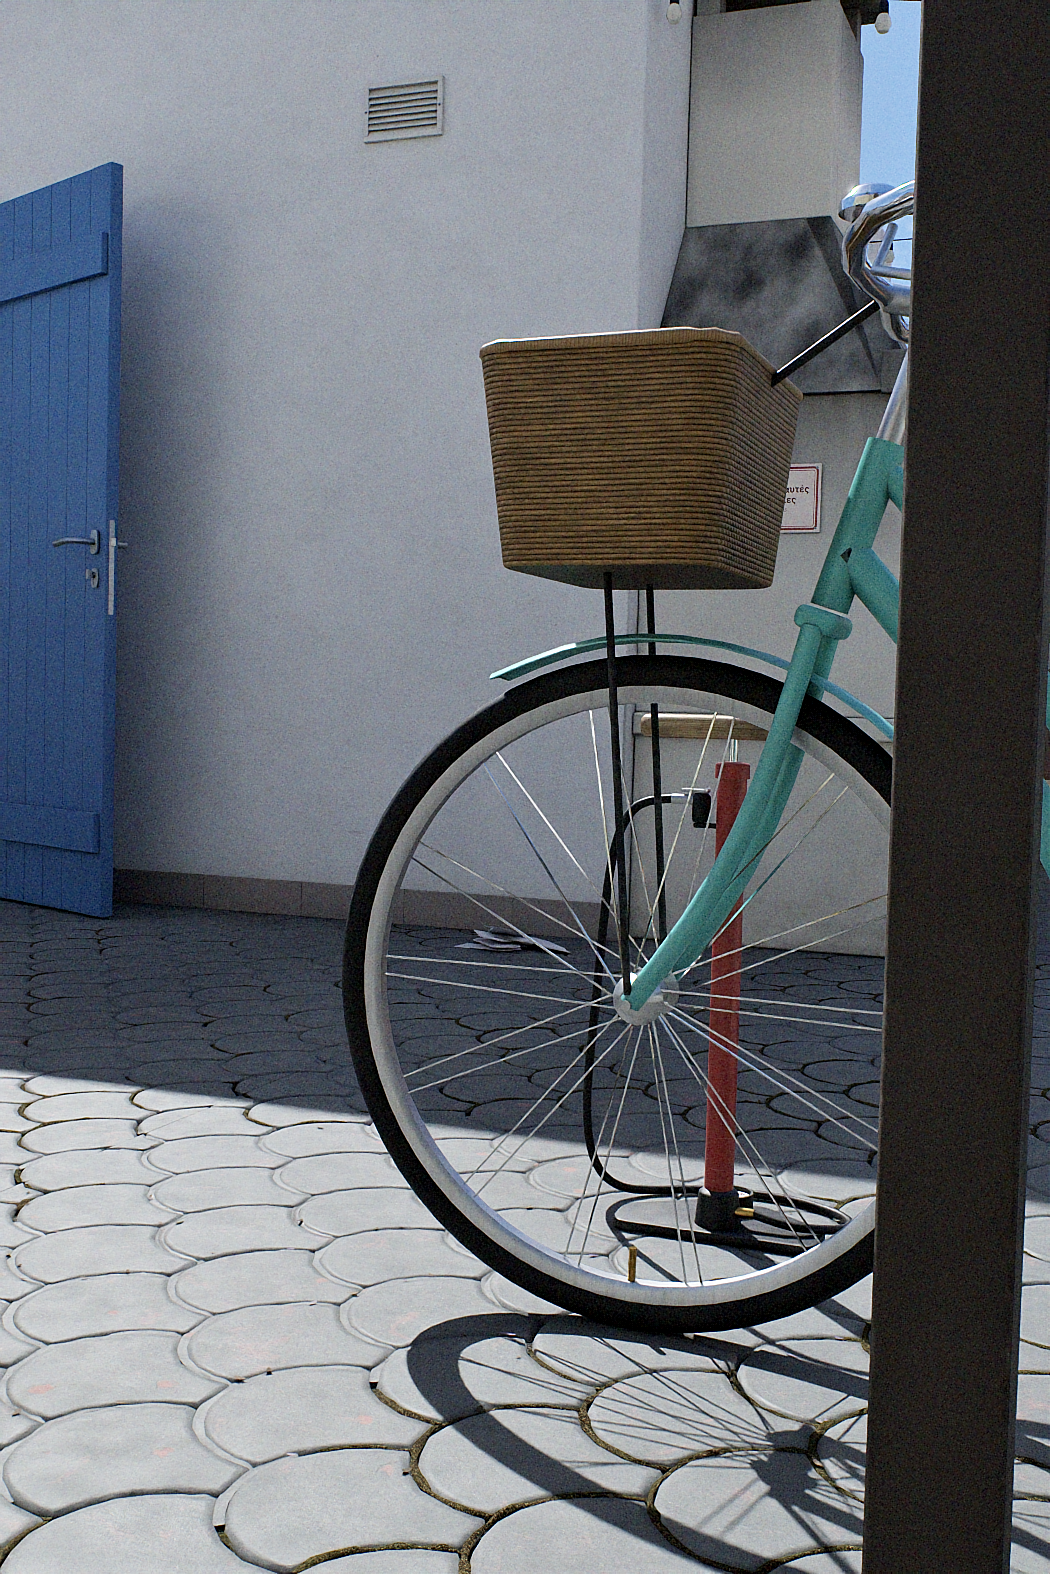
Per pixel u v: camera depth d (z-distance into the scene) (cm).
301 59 464.2
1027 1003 93.1
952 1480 94.0
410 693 458.9
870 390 416.1
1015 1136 92.2
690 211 468.0
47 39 494.7
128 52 484.7
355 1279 175.5
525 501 149.2
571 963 398.9
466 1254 185.0
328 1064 280.3
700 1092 266.7
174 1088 259.6
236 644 478.5
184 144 478.9
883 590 150.9
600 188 433.8
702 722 191.5
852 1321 167.2
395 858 170.6
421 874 459.6
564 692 162.8
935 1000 93.4
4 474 484.0
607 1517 125.2
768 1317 157.7
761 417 153.8
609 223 433.2
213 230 476.4
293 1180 211.4
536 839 446.8
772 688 155.4
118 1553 118.0
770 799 161.0
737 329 440.6
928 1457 94.5
